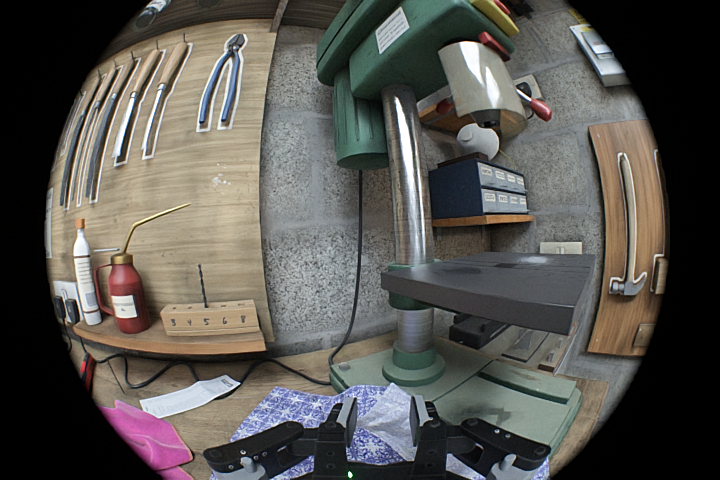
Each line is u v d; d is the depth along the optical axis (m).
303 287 0.440
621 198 0.237
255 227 0.349
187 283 0.293
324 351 0.419
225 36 0.293
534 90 0.424
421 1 0.134
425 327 0.262
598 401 0.069
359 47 0.257
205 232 0.311
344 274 0.478
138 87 0.194
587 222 0.372
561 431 0.070
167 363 0.269
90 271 0.150
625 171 0.198
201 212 0.308
